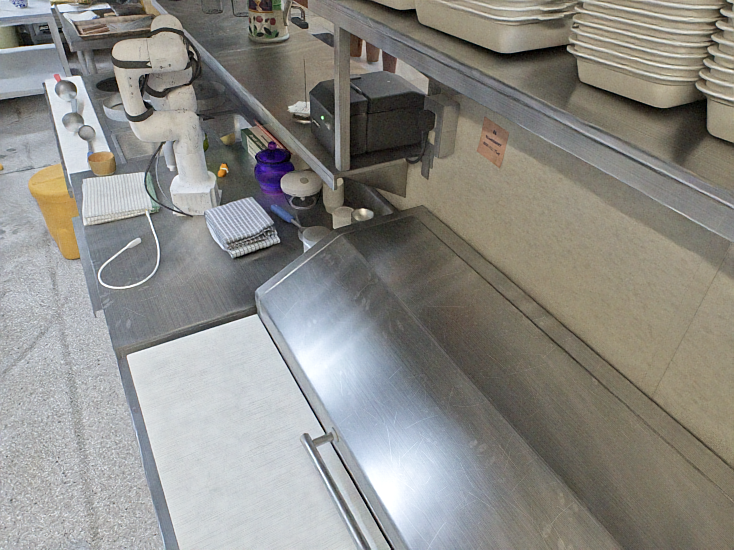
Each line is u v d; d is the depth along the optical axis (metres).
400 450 0.893
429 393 0.930
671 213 0.794
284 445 1.008
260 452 0.995
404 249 1.202
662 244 0.821
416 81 2.573
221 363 1.162
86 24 3.187
